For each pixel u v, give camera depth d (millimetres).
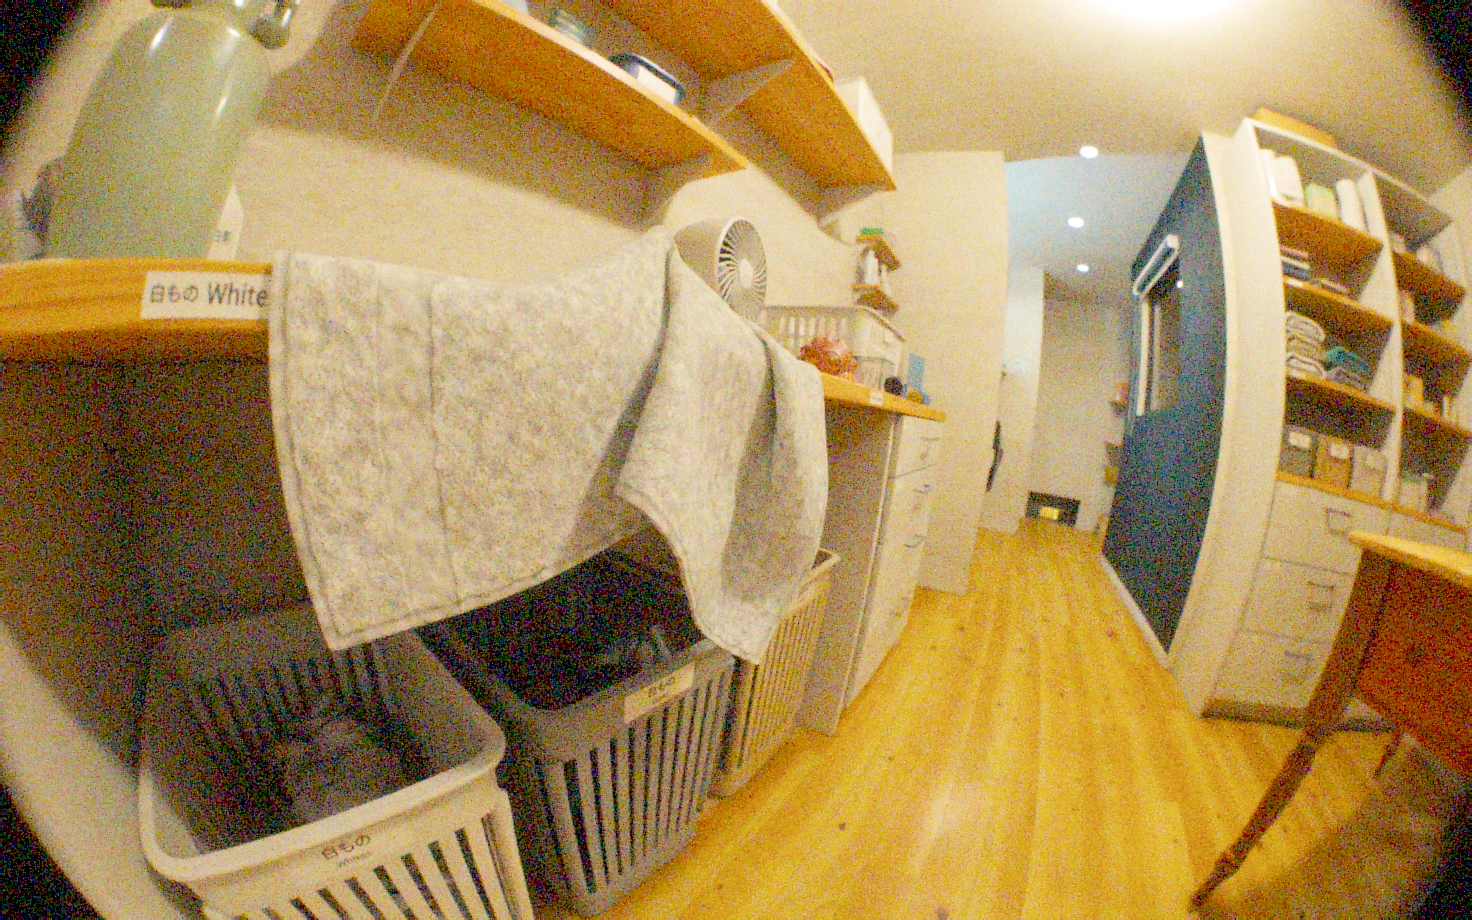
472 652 446
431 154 504
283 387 125
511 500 233
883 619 1153
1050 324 3914
